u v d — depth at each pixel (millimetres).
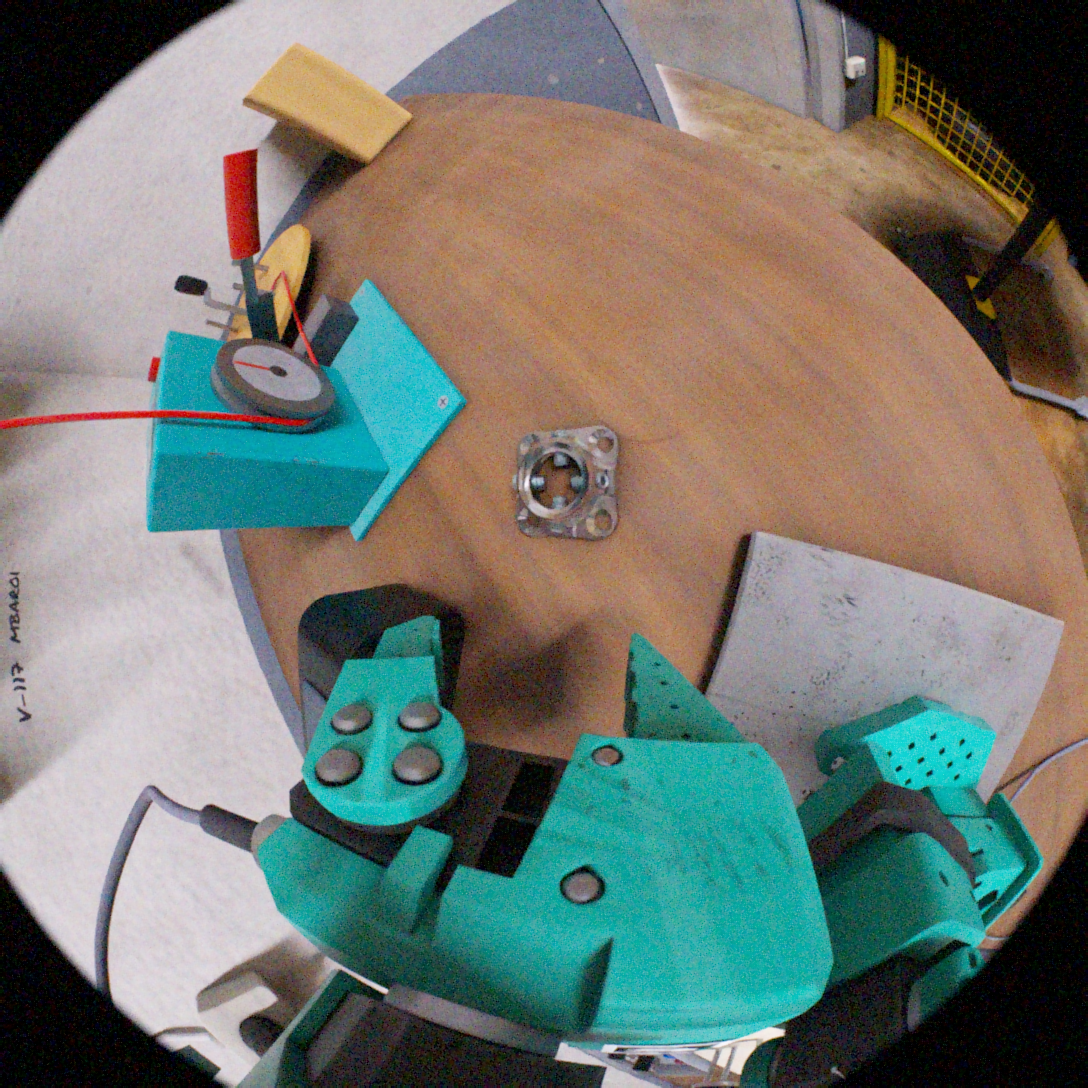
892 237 509
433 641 103
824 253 103
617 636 169
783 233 111
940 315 77
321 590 293
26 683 107
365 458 216
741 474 138
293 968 143
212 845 186
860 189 510
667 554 156
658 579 158
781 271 116
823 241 102
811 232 103
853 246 94
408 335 219
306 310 308
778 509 131
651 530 159
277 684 351
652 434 155
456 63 232
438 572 221
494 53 230
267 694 334
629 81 328
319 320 228
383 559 246
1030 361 301
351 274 266
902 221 465
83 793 111
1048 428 302
